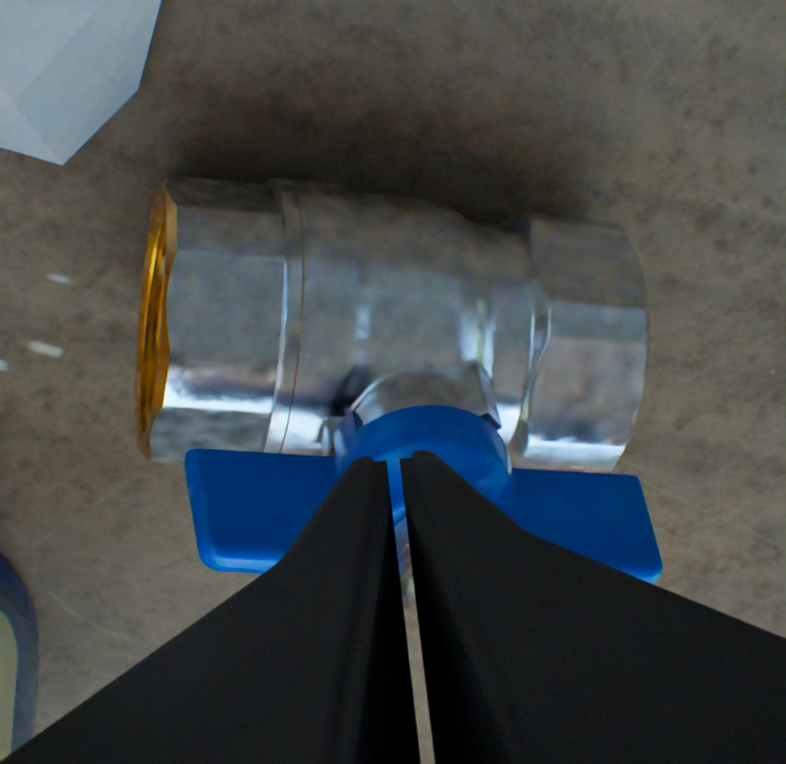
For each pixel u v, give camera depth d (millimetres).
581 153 236
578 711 69
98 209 233
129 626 292
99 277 240
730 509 290
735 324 261
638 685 71
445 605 89
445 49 222
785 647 74
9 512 270
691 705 68
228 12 214
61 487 267
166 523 276
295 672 78
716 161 239
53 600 285
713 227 247
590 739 66
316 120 227
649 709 68
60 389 254
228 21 215
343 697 75
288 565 97
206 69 220
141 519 274
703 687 70
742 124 235
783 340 264
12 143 204
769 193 244
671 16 222
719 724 66
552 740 66
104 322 246
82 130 212
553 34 222
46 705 304
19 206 231
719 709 67
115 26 197
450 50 222
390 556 106
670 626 78
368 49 220
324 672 78
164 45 217
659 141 236
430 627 104
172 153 228
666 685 71
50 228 234
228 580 287
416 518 107
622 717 68
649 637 77
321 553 99
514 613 83
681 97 231
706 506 288
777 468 284
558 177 238
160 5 213
